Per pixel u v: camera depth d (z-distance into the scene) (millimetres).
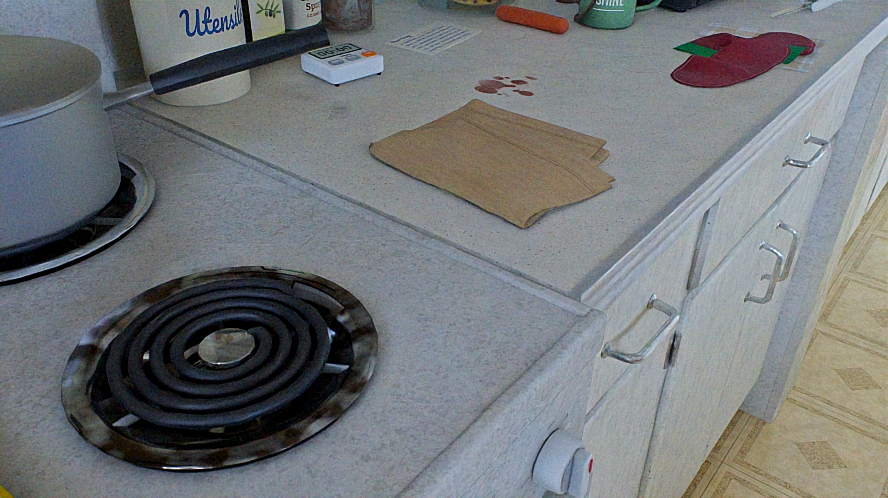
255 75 874
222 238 576
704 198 683
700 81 876
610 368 718
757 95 849
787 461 1590
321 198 629
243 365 437
